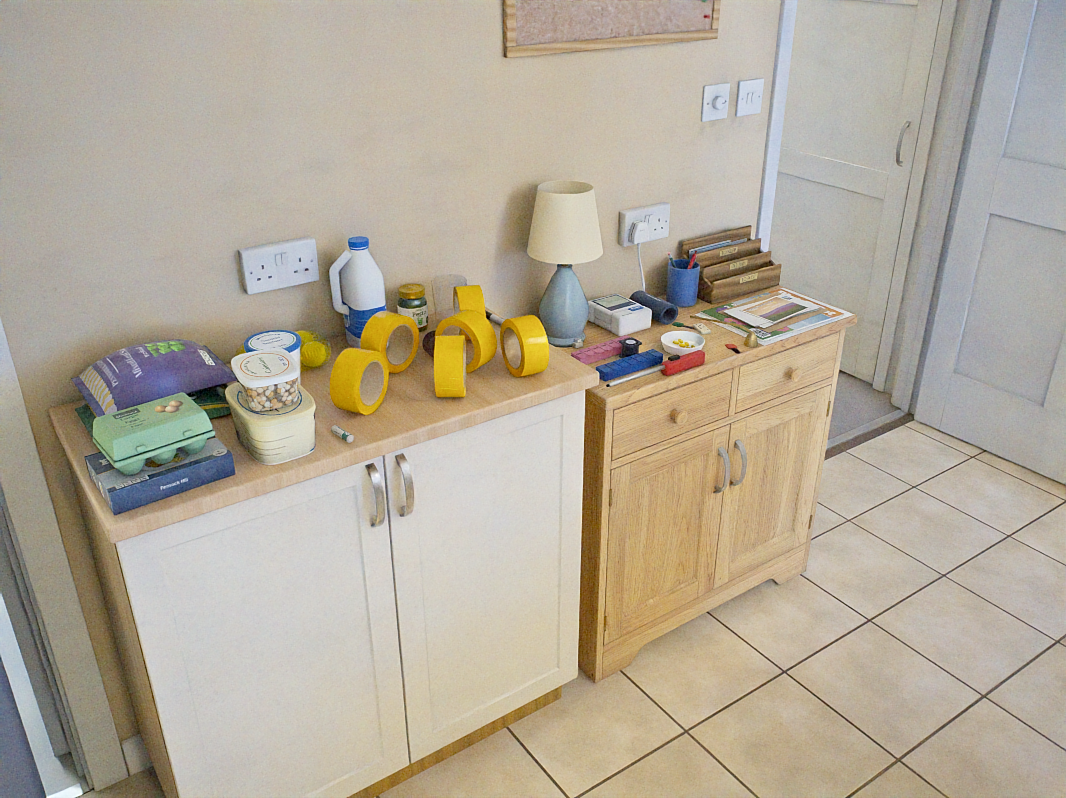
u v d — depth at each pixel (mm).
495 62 1925
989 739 2144
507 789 2019
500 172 2033
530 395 1716
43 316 1605
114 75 1530
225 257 1751
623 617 2262
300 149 1756
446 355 1635
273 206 1767
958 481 3120
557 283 2095
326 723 1776
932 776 2052
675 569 2313
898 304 3531
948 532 2862
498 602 1928
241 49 1629
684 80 2236
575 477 1914
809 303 2347
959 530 2872
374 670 1792
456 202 1997
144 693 1659
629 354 2068
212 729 1624
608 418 1964
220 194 1701
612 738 2145
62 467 1721
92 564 1826
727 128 2378
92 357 1678
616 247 2311
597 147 2160
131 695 1936
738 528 2416
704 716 2204
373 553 1679
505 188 2056
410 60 1816
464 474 1742
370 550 1672
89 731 1943
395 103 1832
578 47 2009
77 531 1783
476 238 2061
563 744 2129
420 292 1926
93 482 1439
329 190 1820
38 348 1620
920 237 3394
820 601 2574
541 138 2061
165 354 1583
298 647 1667
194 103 1617
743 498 2376
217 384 1601
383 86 1804
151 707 1615
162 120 1598
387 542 1688
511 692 2059
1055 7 2731
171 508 1386
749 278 2420
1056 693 2271
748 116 2406
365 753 1868
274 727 1705
